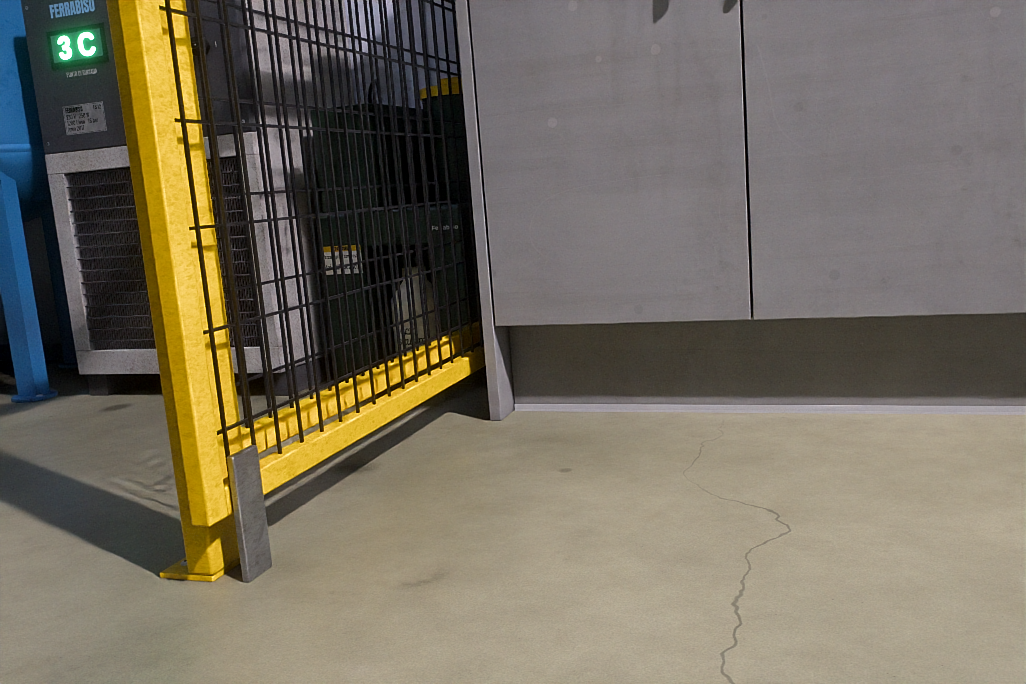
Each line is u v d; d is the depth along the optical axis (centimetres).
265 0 104.8
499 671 71.1
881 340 132.4
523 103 136.5
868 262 125.0
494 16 135.6
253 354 177.6
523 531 99.5
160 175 82.3
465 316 174.2
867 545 88.9
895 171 121.8
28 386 195.4
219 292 94.8
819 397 136.6
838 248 125.9
